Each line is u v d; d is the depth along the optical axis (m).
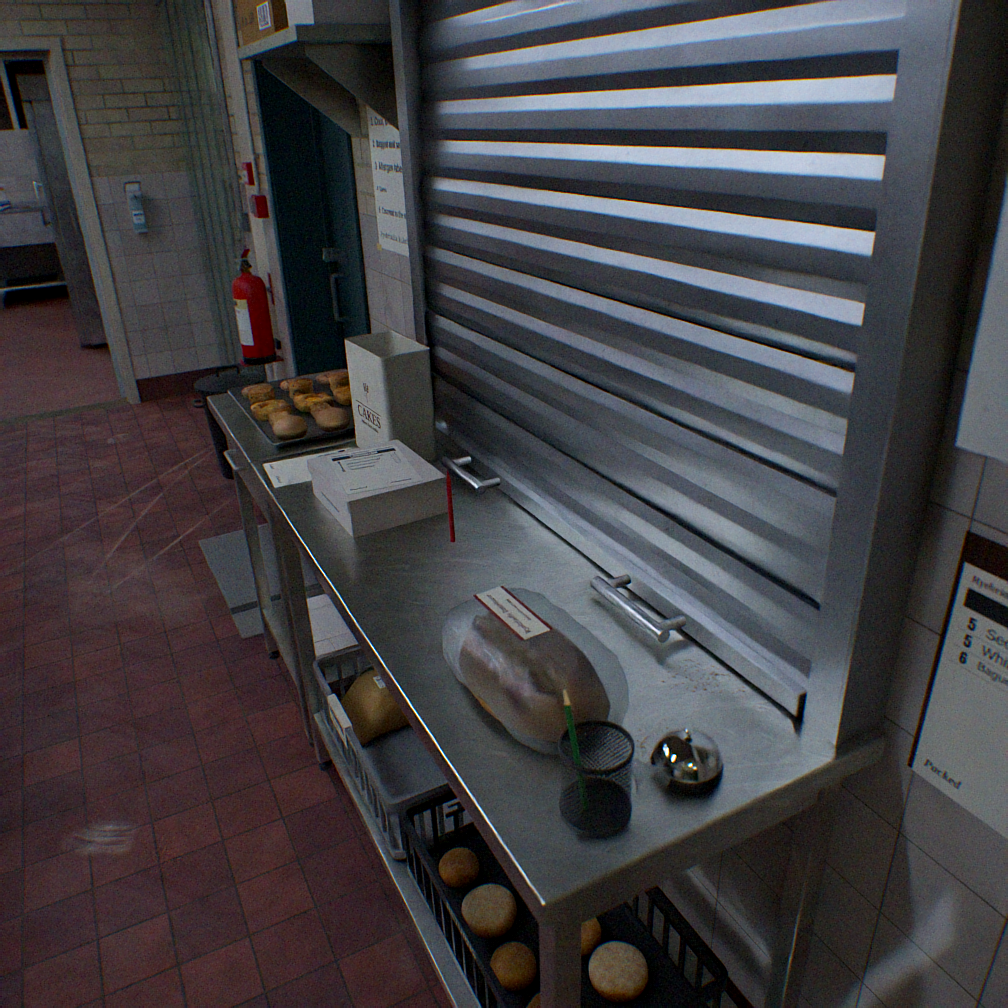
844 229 0.888
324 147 3.221
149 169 4.887
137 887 1.945
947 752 0.945
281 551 1.998
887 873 1.108
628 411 1.297
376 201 2.251
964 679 0.906
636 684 1.142
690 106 1.055
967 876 0.988
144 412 5.156
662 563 1.296
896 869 1.091
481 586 1.391
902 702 1.020
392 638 1.263
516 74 1.422
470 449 1.846
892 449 0.854
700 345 1.118
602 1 1.174
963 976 1.028
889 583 0.942
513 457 1.692
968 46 0.701
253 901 1.901
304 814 2.137
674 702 1.104
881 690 1.021
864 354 0.849
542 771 0.999
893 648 0.998
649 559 1.323
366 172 2.278
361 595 1.379
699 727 1.058
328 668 2.369
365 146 2.240
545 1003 0.988
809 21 0.880
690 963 1.513
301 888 1.930
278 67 2.097
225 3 3.276
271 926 1.840
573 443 1.467
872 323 0.832
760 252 0.995
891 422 0.839
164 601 3.113
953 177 0.751
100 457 4.486
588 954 1.521
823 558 1.000
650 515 1.293
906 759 1.034
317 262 3.406
